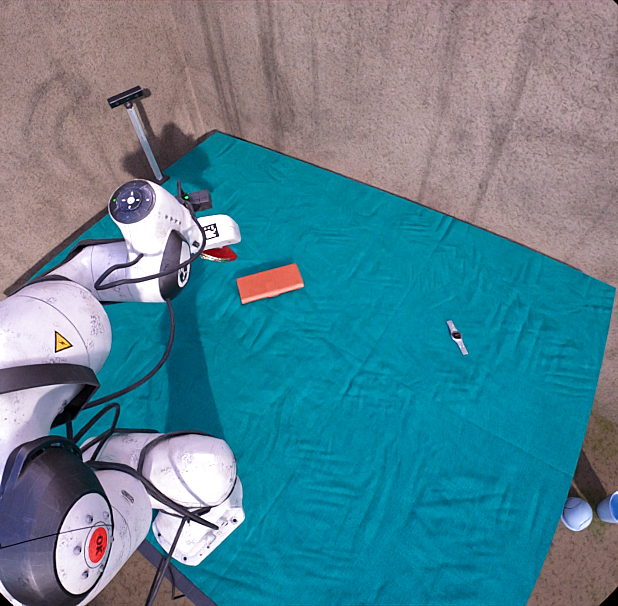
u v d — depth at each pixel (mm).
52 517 199
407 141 1250
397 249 1204
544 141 974
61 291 323
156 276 450
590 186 976
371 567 711
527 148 1019
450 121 1106
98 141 1433
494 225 1278
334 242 1237
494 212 1241
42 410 260
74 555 201
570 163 969
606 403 1526
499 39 858
